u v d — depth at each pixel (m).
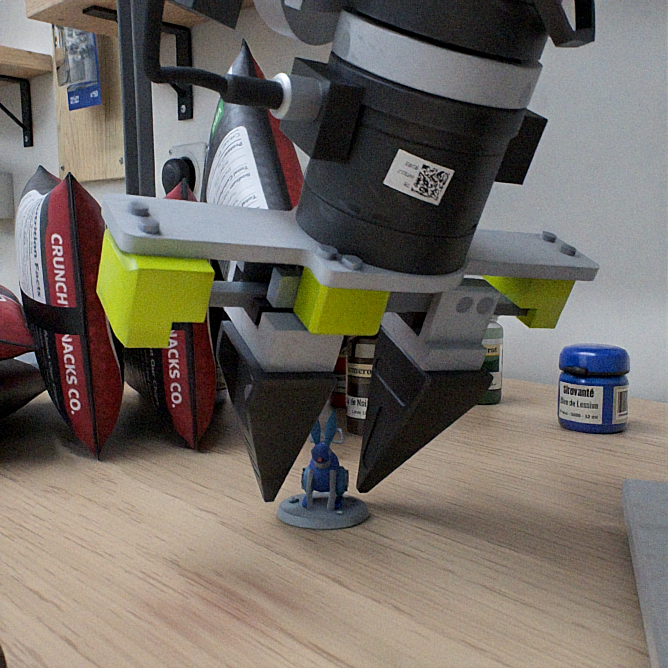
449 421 0.283
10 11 1.232
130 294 0.208
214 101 0.869
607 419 0.418
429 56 0.206
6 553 0.255
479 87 0.211
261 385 0.234
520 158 0.249
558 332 0.574
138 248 0.210
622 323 0.539
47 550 0.257
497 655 0.194
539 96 0.575
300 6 0.219
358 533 0.271
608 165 0.540
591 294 0.554
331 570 0.241
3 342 0.336
